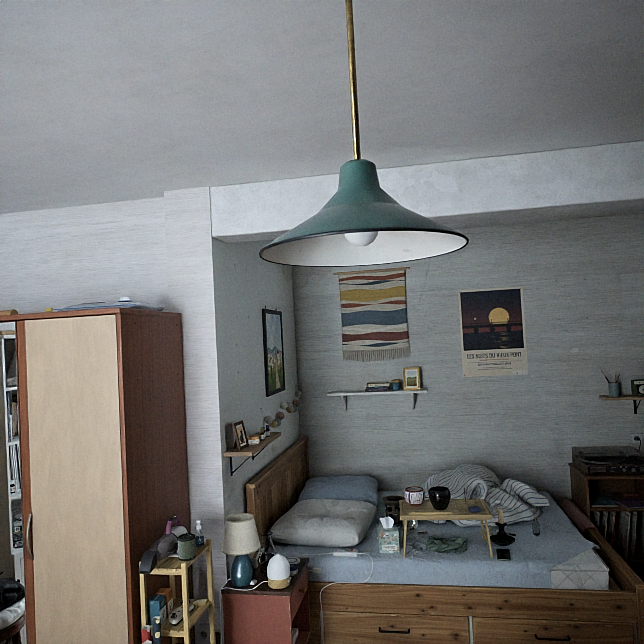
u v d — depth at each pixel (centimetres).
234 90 180.2
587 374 418.5
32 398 235.9
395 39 154.3
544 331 424.9
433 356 440.0
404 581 297.3
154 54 155.6
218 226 285.4
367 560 303.1
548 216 408.3
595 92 196.0
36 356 236.0
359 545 323.7
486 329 432.2
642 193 248.4
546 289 425.3
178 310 288.5
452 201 263.8
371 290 448.3
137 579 230.6
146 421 245.4
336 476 430.0
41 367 235.4
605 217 418.7
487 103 200.7
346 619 299.7
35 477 234.8
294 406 424.8
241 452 282.5
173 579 253.6
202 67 164.2
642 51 168.3
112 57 156.1
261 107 194.2
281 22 143.2
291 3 135.4
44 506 233.7
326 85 180.0
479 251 435.2
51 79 166.8
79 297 310.4
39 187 273.6
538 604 281.4
